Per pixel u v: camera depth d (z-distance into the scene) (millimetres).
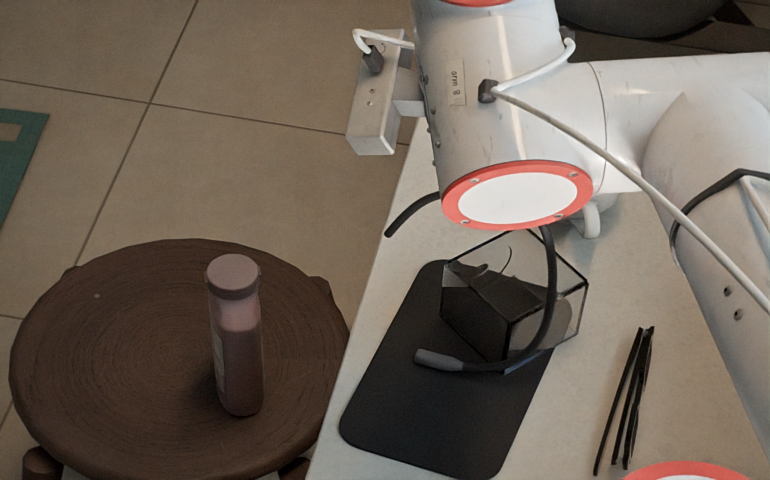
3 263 2362
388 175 2490
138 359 1726
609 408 1344
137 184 2464
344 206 2448
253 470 1644
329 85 2608
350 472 1299
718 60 936
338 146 2525
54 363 1718
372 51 1094
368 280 1422
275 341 1745
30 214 2422
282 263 1809
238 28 2685
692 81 921
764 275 791
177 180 2472
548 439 1323
